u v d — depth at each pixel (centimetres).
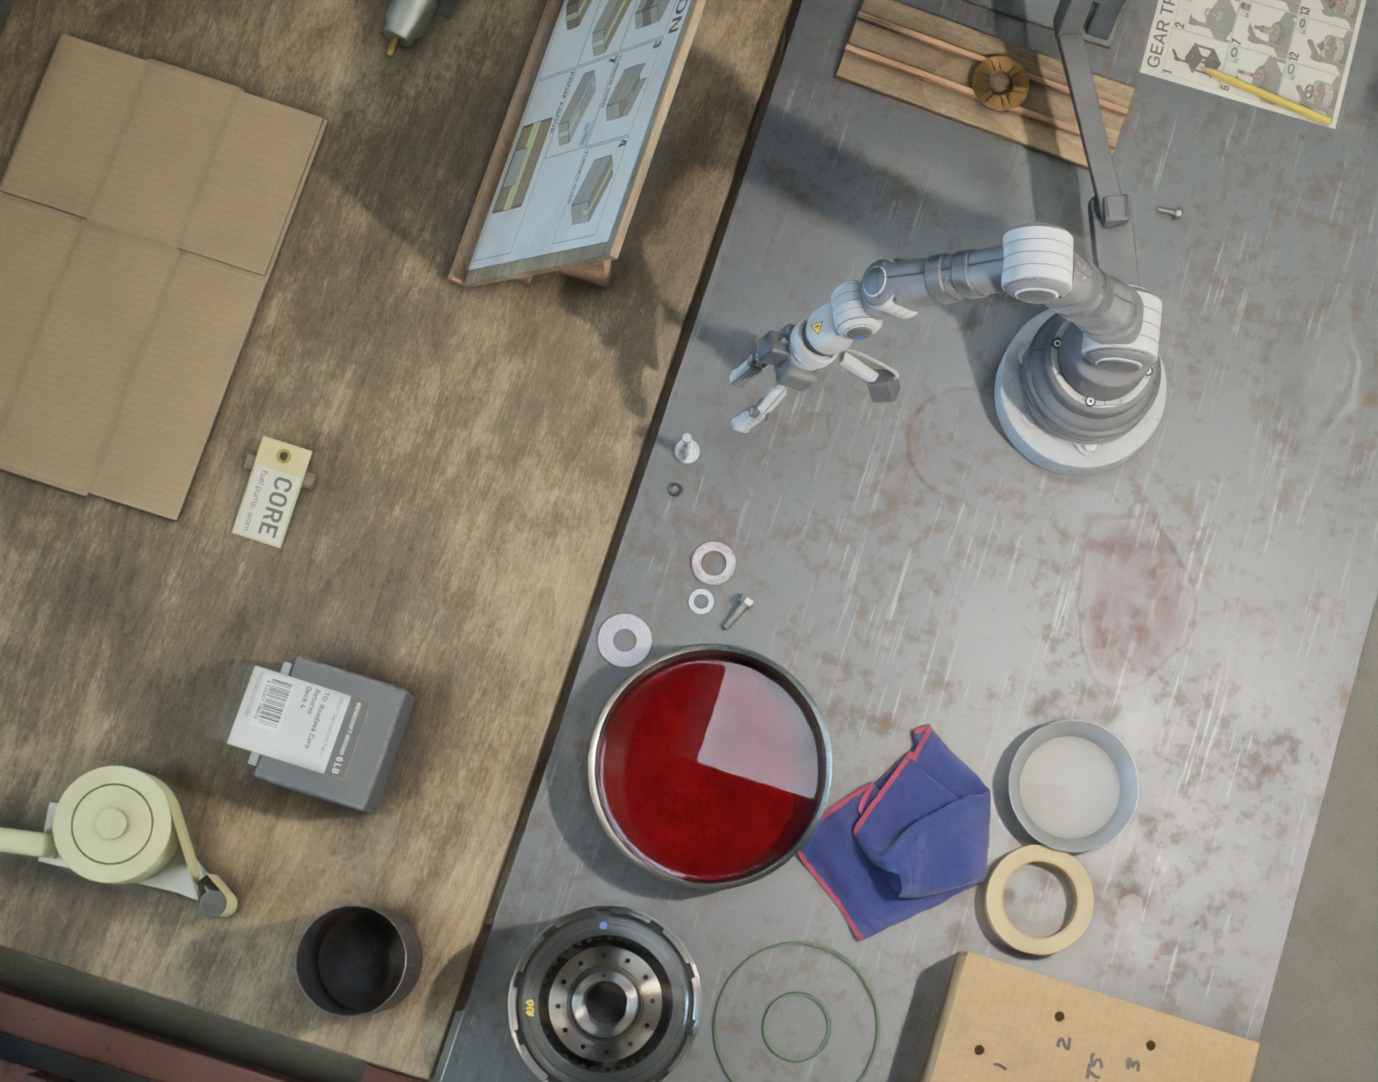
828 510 225.3
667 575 222.9
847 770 221.0
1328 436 231.0
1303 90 237.3
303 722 210.0
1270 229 234.4
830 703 222.0
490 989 214.6
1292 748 225.0
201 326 222.7
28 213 223.2
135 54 227.7
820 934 218.0
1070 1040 209.8
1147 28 237.1
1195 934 221.0
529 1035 206.0
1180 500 228.5
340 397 223.3
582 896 216.8
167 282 223.2
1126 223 218.9
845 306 196.9
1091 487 228.0
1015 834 221.2
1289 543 228.6
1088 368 208.0
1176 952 220.5
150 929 213.0
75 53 226.4
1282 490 229.6
